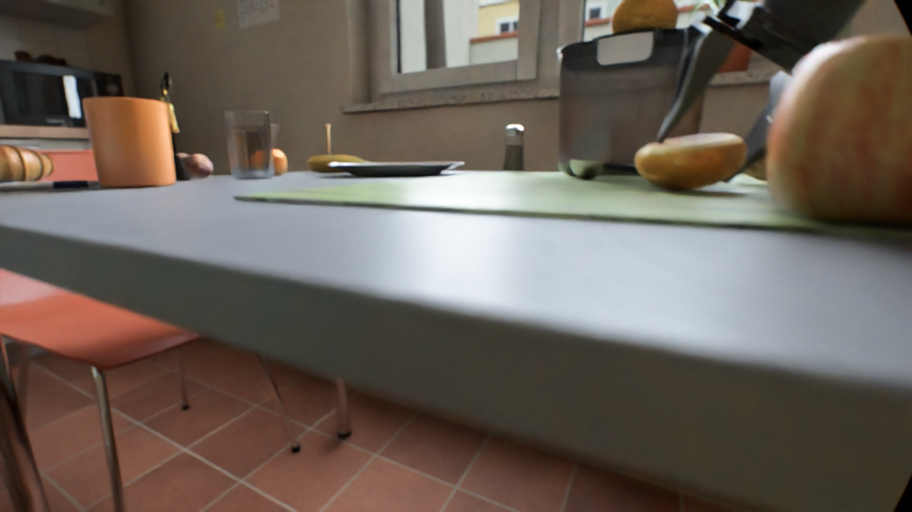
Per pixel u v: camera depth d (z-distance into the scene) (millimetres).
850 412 53
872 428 52
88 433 1202
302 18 1702
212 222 194
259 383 1476
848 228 145
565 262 113
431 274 103
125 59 2320
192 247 138
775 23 274
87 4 1876
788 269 104
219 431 1212
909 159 128
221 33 1949
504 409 79
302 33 1718
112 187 460
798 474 58
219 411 1310
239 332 116
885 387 52
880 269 103
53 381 1491
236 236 157
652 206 214
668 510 923
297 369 1575
